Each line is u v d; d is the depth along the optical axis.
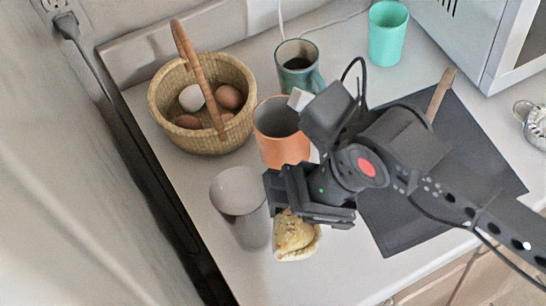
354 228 0.904
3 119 0.224
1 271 0.144
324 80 1.036
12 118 0.242
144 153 1.219
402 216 0.912
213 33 1.026
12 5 0.518
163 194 1.375
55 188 0.250
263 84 1.032
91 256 0.279
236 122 0.892
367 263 0.877
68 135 0.398
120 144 1.159
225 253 0.885
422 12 1.047
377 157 0.516
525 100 0.989
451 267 1.036
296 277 0.867
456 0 0.937
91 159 0.458
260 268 0.874
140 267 0.388
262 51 1.066
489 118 0.998
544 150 0.965
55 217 0.242
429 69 1.047
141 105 1.011
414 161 0.510
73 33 0.856
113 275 0.304
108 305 0.226
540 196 0.929
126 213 0.496
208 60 0.965
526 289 1.840
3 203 0.164
